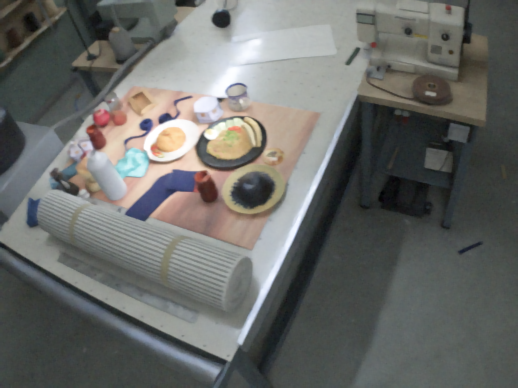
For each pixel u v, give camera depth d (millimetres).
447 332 1729
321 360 1792
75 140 1715
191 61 2023
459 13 1443
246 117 1612
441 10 1473
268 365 1635
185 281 1132
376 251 2075
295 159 1482
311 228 2241
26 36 3038
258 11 2228
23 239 1516
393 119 2323
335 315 1914
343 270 2051
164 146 1609
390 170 2106
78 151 1671
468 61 1653
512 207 2035
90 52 2360
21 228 1556
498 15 3204
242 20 2193
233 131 1550
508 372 1525
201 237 1360
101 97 2120
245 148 1531
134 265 1211
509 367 1538
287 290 2047
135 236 1217
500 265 1856
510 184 2126
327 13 2085
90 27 3672
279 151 1495
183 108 1789
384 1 1574
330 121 1570
